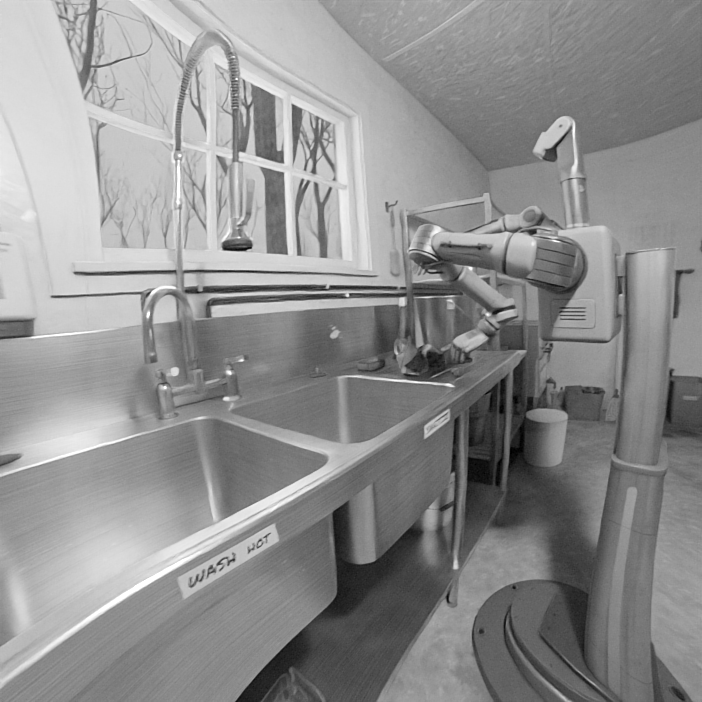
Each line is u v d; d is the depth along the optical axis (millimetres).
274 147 3929
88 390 670
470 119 2245
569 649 747
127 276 744
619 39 1515
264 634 405
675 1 1410
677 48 1631
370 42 1451
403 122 1843
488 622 943
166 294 657
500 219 1121
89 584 546
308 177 1342
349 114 1476
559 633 786
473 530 1254
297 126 4067
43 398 597
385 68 1656
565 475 1915
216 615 343
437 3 1263
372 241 1595
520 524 1522
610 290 576
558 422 2005
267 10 1021
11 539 473
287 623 443
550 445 2042
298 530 405
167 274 834
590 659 698
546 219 980
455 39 1445
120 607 232
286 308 1207
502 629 910
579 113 2070
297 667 713
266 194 4178
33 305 543
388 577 1040
